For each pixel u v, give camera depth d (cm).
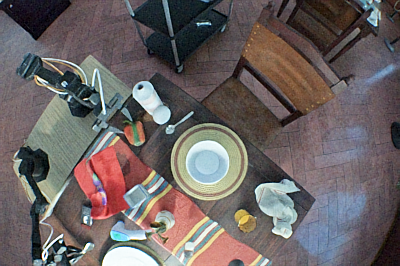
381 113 150.4
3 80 149.5
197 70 150.4
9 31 164.1
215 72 150.4
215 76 149.9
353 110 149.2
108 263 56.7
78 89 45.1
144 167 64.4
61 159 80.9
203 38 138.8
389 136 146.8
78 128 83.4
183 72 149.9
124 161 64.6
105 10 161.7
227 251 60.6
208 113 67.7
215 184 63.7
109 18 159.6
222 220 62.4
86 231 60.3
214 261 59.9
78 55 152.5
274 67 73.0
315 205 135.9
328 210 135.3
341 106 149.3
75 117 84.2
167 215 56.2
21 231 124.6
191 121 67.2
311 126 145.5
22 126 141.0
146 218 61.8
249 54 76.8
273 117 97.7
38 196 63.2
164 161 65.0
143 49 153.1
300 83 67.3
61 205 61.4
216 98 98.4
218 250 60.6
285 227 54.9
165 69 150.2
